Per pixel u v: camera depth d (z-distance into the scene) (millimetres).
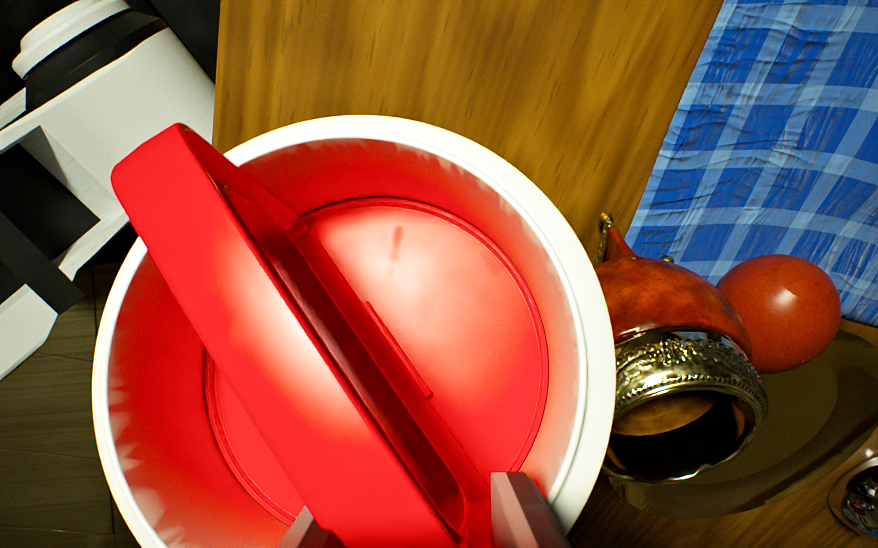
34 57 426
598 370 132
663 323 199
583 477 129
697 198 273
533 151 253
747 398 190
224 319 91
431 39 222
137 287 138
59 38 422
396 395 144
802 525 474
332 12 213
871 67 241
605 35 226
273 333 90
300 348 90
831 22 229
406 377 171
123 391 137
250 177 139
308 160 148
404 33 220
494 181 133
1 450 1521
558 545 79
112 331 133
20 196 430
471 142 144
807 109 251
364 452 87
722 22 225
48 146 416
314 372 89
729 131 254
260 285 92
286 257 152
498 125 245
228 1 208
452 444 167
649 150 258
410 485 86
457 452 167
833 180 272
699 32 228
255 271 92
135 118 445
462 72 230
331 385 88
